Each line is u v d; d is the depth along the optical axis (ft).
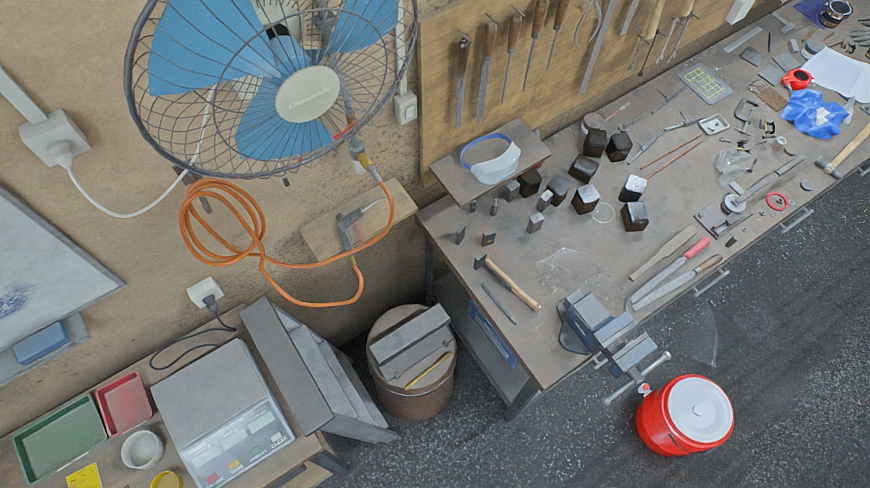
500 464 7.721
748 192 6.261
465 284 5.905
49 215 3.469
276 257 5.400
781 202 6.381
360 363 8.292
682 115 6.899
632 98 7.047
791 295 8.972
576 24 5.054
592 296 5.389
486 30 4.224
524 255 6.027
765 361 8.476
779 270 9.165
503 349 7.518
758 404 8.185
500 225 6.183
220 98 3.531
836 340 8.656
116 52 2.912
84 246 3.840
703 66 7.307
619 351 4.992
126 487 4.793
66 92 2.923
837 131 6.796
